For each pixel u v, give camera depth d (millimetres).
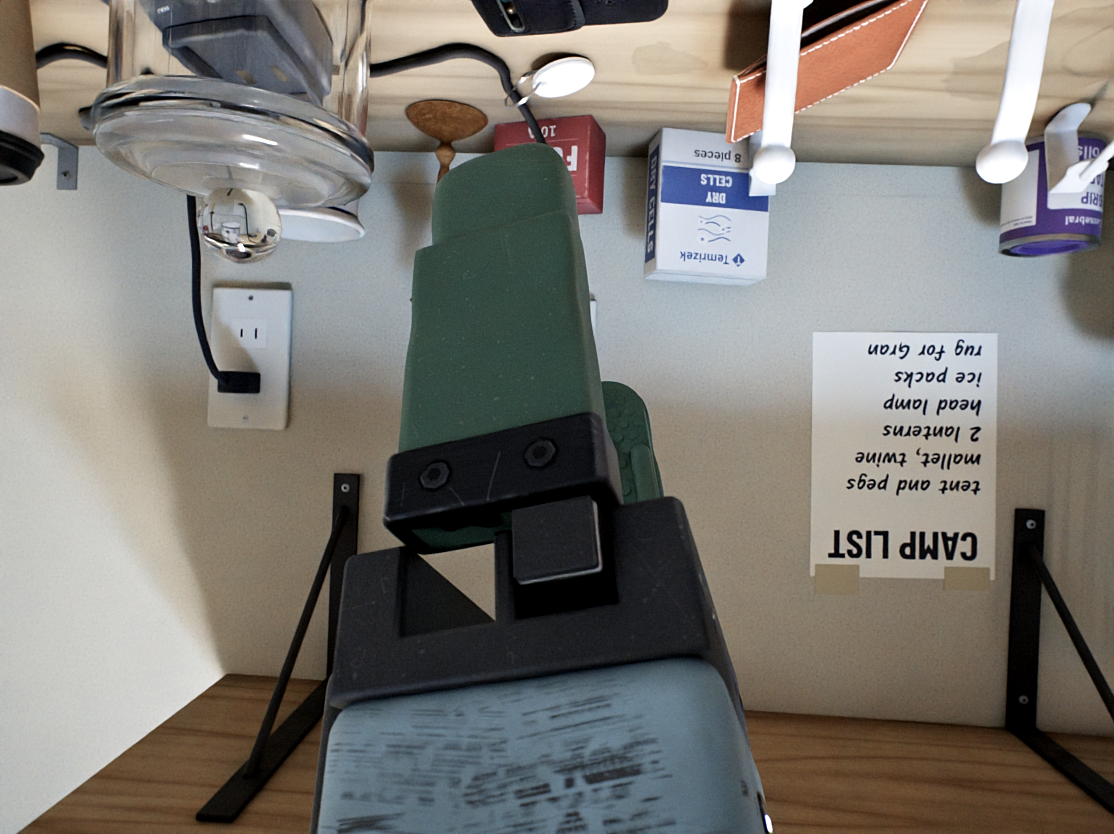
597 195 507
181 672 598
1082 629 556
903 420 562
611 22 316
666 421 574
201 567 597
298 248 591
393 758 80
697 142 506
